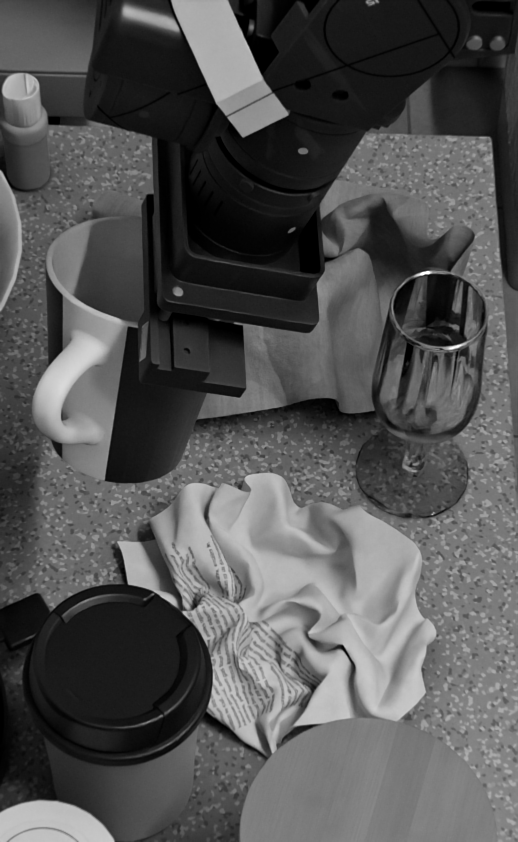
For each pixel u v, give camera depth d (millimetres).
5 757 1092
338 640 1116
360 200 1254
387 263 1290
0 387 1241
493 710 1130
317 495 1205
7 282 1207
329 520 1146
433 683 1139
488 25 751
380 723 989
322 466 1217
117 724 961
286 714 1117
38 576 1169
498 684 1140
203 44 762
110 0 771
